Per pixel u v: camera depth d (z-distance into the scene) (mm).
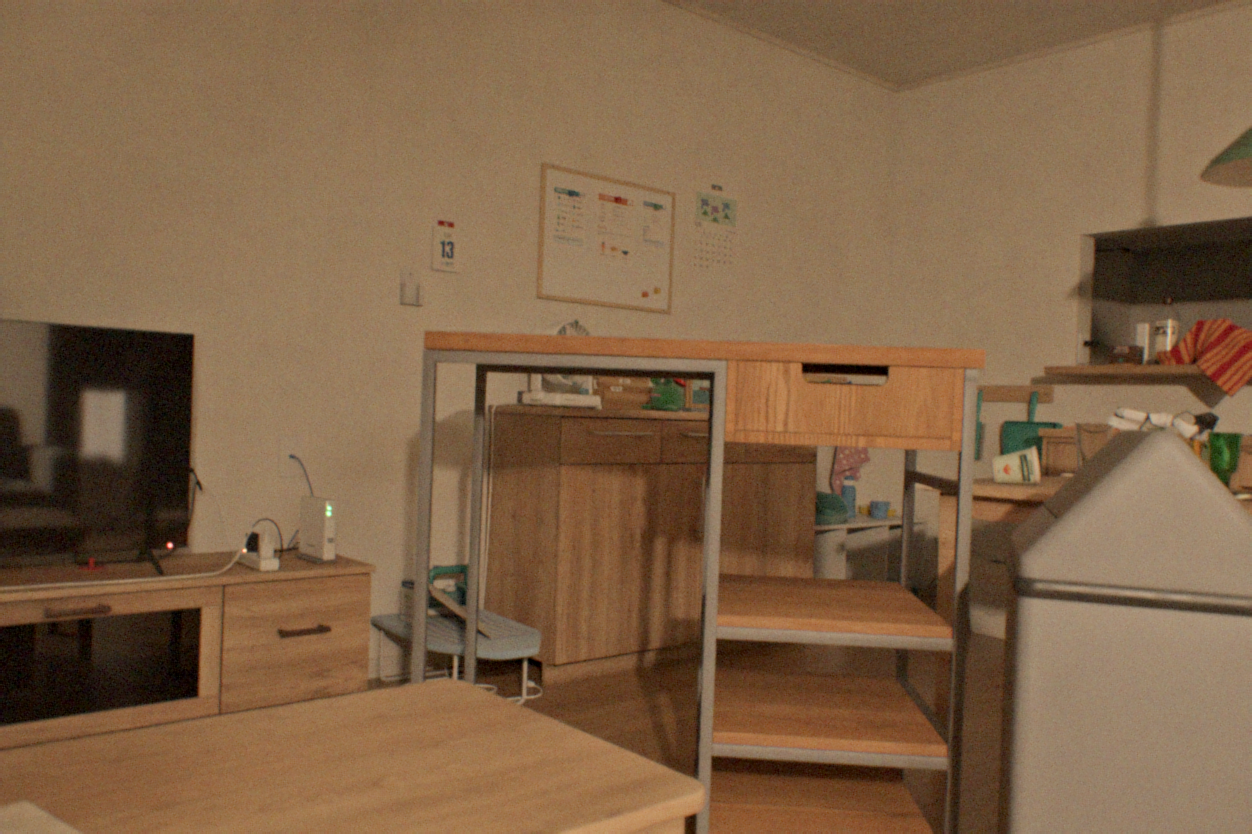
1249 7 3659
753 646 3736
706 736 1911
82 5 2572
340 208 3031
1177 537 1434
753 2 3860
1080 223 4108
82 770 1209
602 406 3538
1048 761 1488
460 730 1409
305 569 2568
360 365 3089
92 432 2369
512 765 1279
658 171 3839
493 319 3390
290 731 1378
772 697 2162
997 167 4387
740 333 4157
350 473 3081
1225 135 3710
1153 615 1444
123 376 2407
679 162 3906
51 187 2541
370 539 3130
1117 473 1464
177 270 2740
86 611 2197
